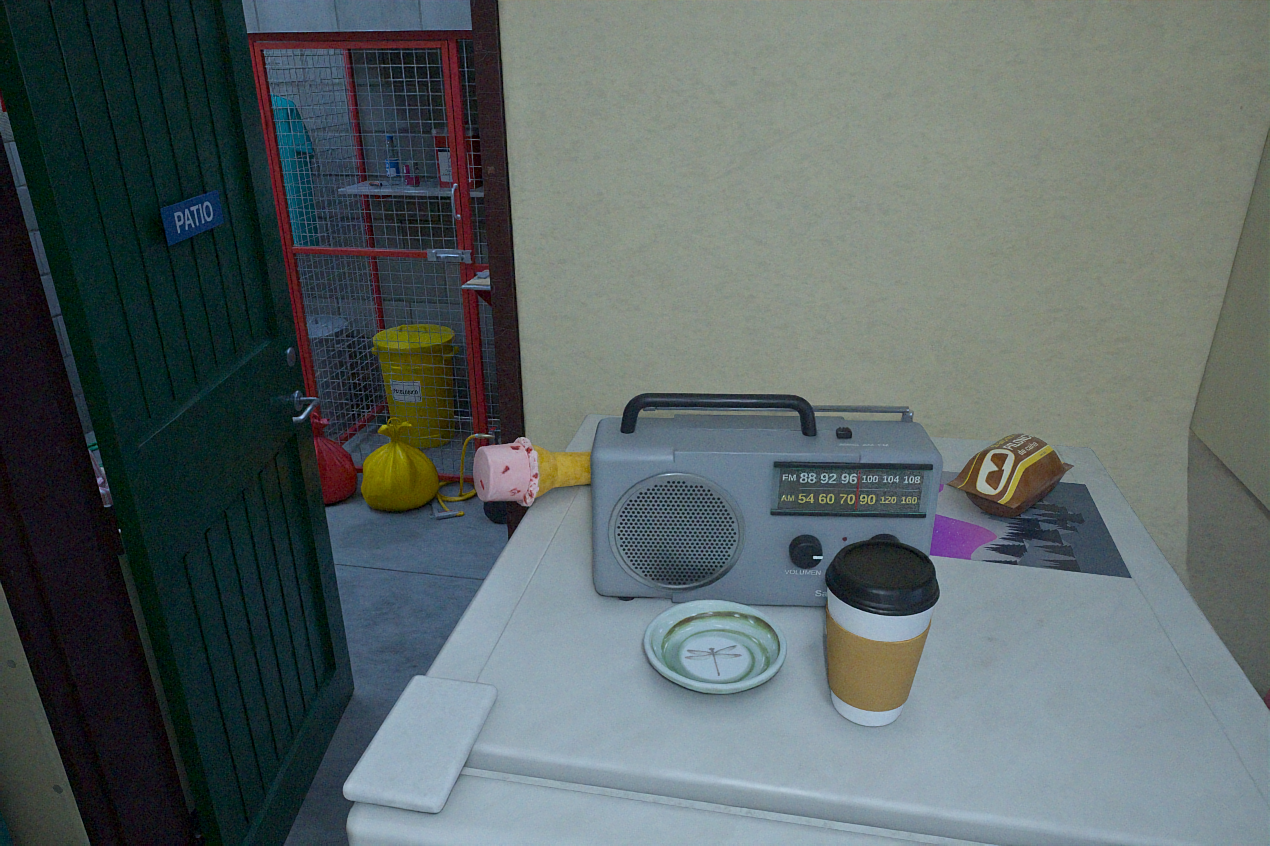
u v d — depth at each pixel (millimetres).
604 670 605
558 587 698
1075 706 568
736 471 625
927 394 993
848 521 636
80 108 1443
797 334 995
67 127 1417
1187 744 537
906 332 970
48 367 1428
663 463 626
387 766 510
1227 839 473
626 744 541
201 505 1808
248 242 2062
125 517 1583
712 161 939
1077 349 942
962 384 981
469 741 530
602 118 943
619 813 497
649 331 1028
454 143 3413
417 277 4533
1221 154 846
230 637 1965
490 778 525
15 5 1274
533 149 970
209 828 1884
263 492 2138
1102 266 905
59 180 1369
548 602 679
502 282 1035
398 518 3772
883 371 992
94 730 1563
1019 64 849
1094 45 831
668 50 904
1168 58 824
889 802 498
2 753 1576
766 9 872
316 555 2440
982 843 491
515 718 562
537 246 1013
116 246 1541
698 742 542
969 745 537
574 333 1047
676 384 1047
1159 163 859
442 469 4024
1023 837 487
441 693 567
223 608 1933
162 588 1661
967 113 874
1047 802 497
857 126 898
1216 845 469
